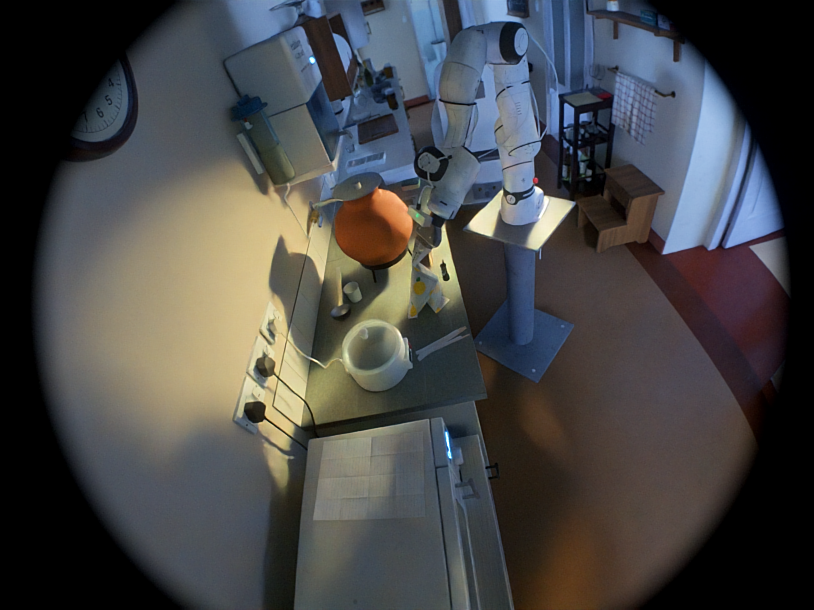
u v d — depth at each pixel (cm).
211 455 62.0
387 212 112.2
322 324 124.1
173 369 58.3
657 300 188.9
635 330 180.6
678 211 185.6
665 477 130.1
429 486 67.6
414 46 485.0
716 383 148.1
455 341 103.4
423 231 95.9
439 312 113.2
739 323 163.4
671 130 169.2
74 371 39.6
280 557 72.5
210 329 70.7
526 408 169.1
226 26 99.5
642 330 179.3
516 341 192.6
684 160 166.2
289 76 98.8
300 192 139.9
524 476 148.1
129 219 54.6
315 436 105.6
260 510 71.1
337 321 123.1
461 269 250.1
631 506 127.3
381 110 272.4
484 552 77.9
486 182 275.7
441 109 230.2
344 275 140.5
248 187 99.0
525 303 166.7
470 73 81.1
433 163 86.4
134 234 55.3
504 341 197.6
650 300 190.3
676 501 122.4
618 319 188.2
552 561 122.8
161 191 63.6
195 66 80.4
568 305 204.1
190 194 72.5
